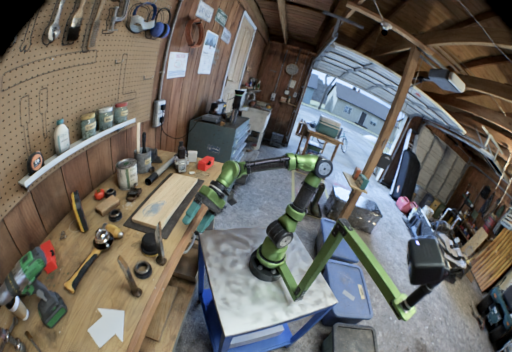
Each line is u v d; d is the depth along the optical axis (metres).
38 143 0.309
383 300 1.917
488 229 3.025
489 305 1.830
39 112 0.255
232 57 1.950
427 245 0.299
